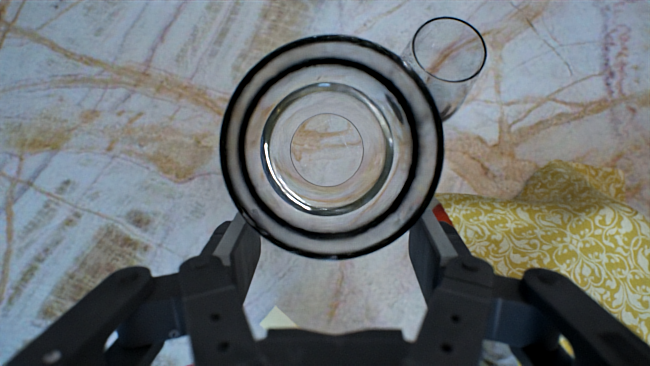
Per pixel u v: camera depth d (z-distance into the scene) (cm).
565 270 29.7
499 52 48.4
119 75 45.6
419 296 40.2
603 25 50.0
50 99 44.4
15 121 43.6
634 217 30.7
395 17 49.1
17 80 44.9
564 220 31.5
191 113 44.6
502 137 45.3
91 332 8.1
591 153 45.2
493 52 48.3
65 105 44.3
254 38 47.6
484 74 47.4
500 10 50.0
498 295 9.9
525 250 31.5
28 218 40.8
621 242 30.1
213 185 42.5
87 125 43.8
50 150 42.8
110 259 40.0
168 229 41.0
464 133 45.2
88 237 40.5
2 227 40.4
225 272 10.2
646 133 46.1
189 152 43.4
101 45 46.5
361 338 8.1
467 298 8.2
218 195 42.2
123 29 47.2
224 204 42.0
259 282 39.9
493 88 47.0
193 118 44.5
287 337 8.1
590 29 49.8
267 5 48.9
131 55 46.3
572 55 48.6
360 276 40.5
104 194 41.8
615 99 47.2
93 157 42.8
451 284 9.5
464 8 49.9
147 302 9.8
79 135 43.4
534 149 45.0
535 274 9.9
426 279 12.2
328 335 8.2
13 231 40.4
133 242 40.5
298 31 48.1
